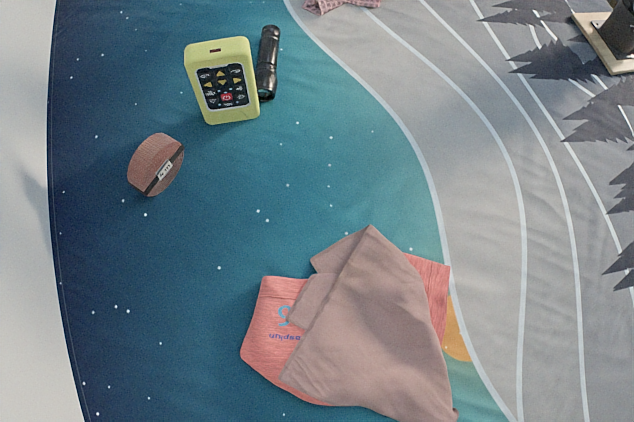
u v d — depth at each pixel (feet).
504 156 1.787
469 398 1.452
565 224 1.681
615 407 1.400
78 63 1.970
